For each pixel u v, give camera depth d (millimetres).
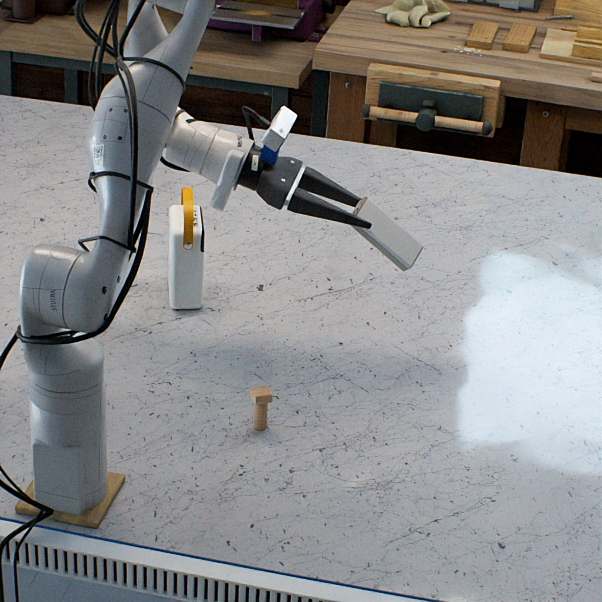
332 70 3378
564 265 2538
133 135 1688
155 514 1878
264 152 2105
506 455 2037
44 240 2507
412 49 3408
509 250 2574
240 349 2238
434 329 2324
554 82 3280
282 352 2238
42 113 2985
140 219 1759
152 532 1846
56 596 2734
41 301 1718
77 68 3669
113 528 1848
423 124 3251
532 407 2146
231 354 2224
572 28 3592
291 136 2950
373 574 1801
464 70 3309
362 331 2306
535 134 3390
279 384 2160
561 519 1917
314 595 1766
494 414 2124
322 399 2133
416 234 2606
